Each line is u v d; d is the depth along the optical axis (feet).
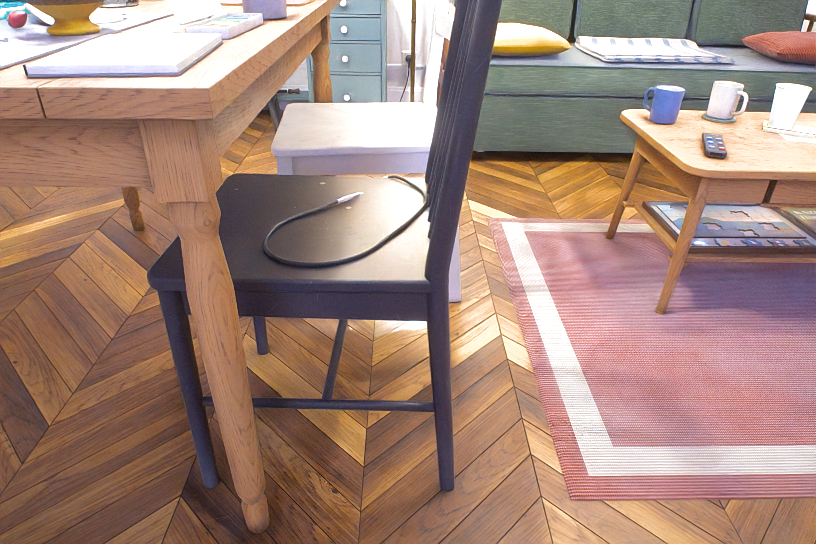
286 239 2.928
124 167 2.012
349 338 4.652
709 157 4.419
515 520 3.203
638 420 3.873
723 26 9.089
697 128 5.135
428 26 10.172
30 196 7.085
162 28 2.800
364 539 3.084
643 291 5.338
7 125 1.925
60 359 4.348
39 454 3.541
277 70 3.382
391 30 10.199
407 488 3.381
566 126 8.141
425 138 4.464
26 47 2.211
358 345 4.573
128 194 6.031
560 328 4.794
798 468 3.525
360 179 3.682
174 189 1.993
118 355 4.405
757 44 8.433
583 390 4.129
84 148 1.973
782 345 4.635
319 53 5.298
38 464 3.472
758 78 7.792
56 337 4.588
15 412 3.849
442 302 2.647
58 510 3.193
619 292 5.315
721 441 3.715
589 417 3.893
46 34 2.522
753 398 4.078
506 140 8.238
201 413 3.057
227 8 3.672
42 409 3.881
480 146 8.280
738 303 5.179
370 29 8.908
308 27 3.437
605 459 3.574
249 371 4.274
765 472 3.497
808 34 8.285
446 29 4.694
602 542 3.090
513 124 8.116
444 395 2.955
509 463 3.559
